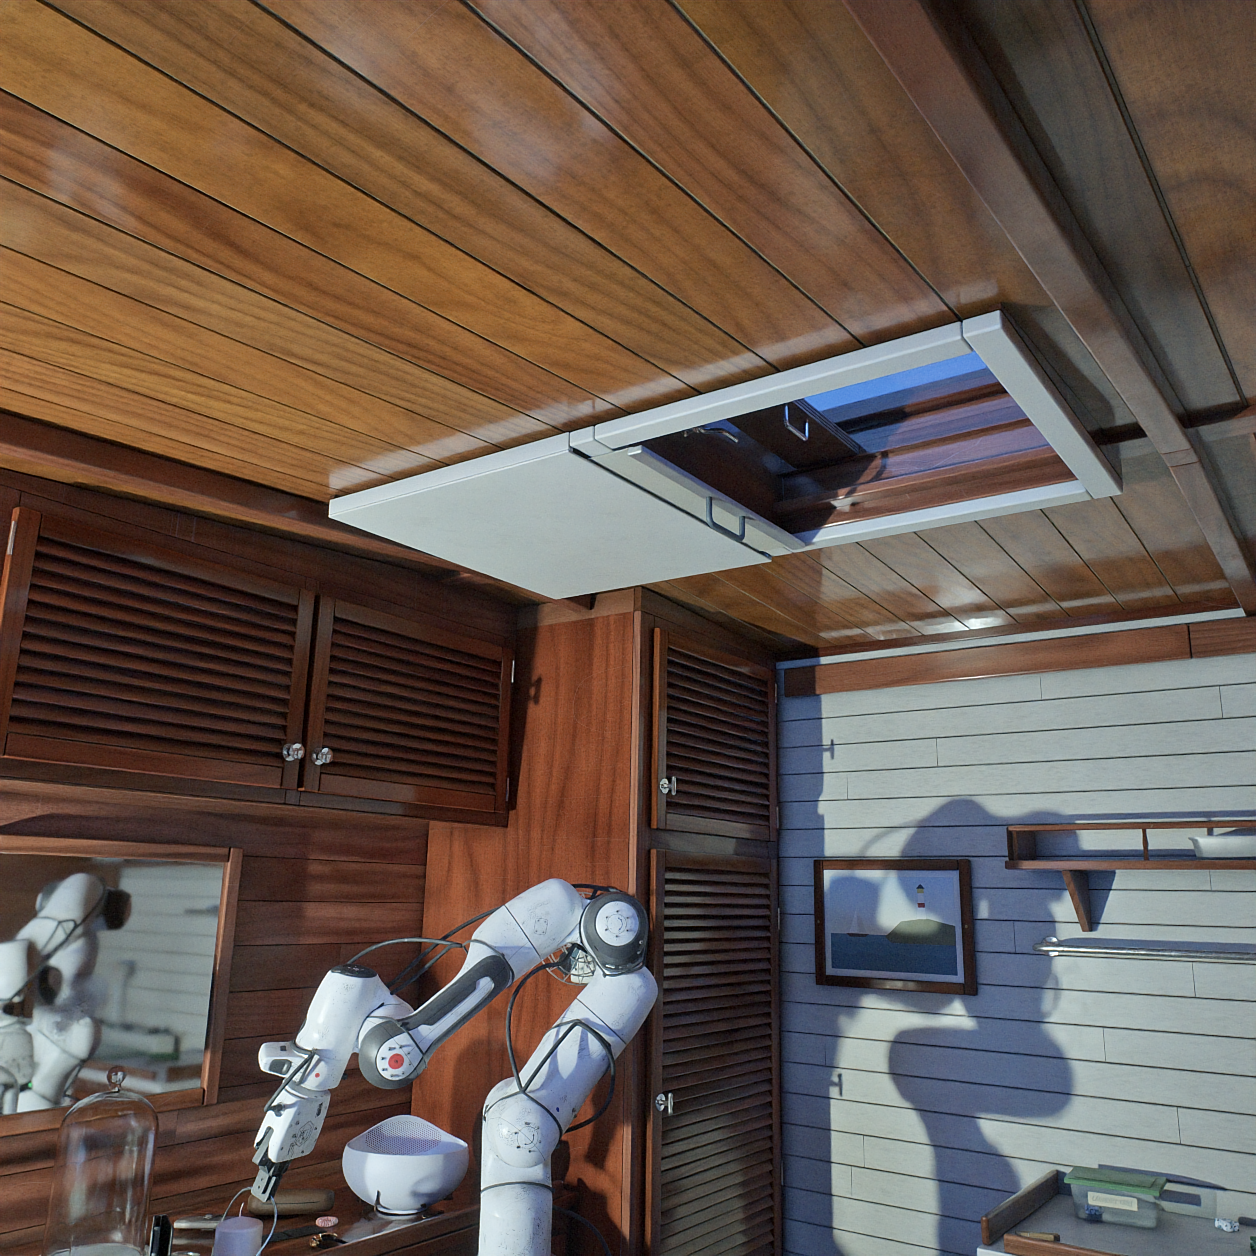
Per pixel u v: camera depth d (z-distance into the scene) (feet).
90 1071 6.276
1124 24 2.599
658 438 5.426
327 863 7.857
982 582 7.524
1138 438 5.263
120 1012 6.460
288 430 5.073
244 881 7.287
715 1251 7.598
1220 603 7.583
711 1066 7.826
